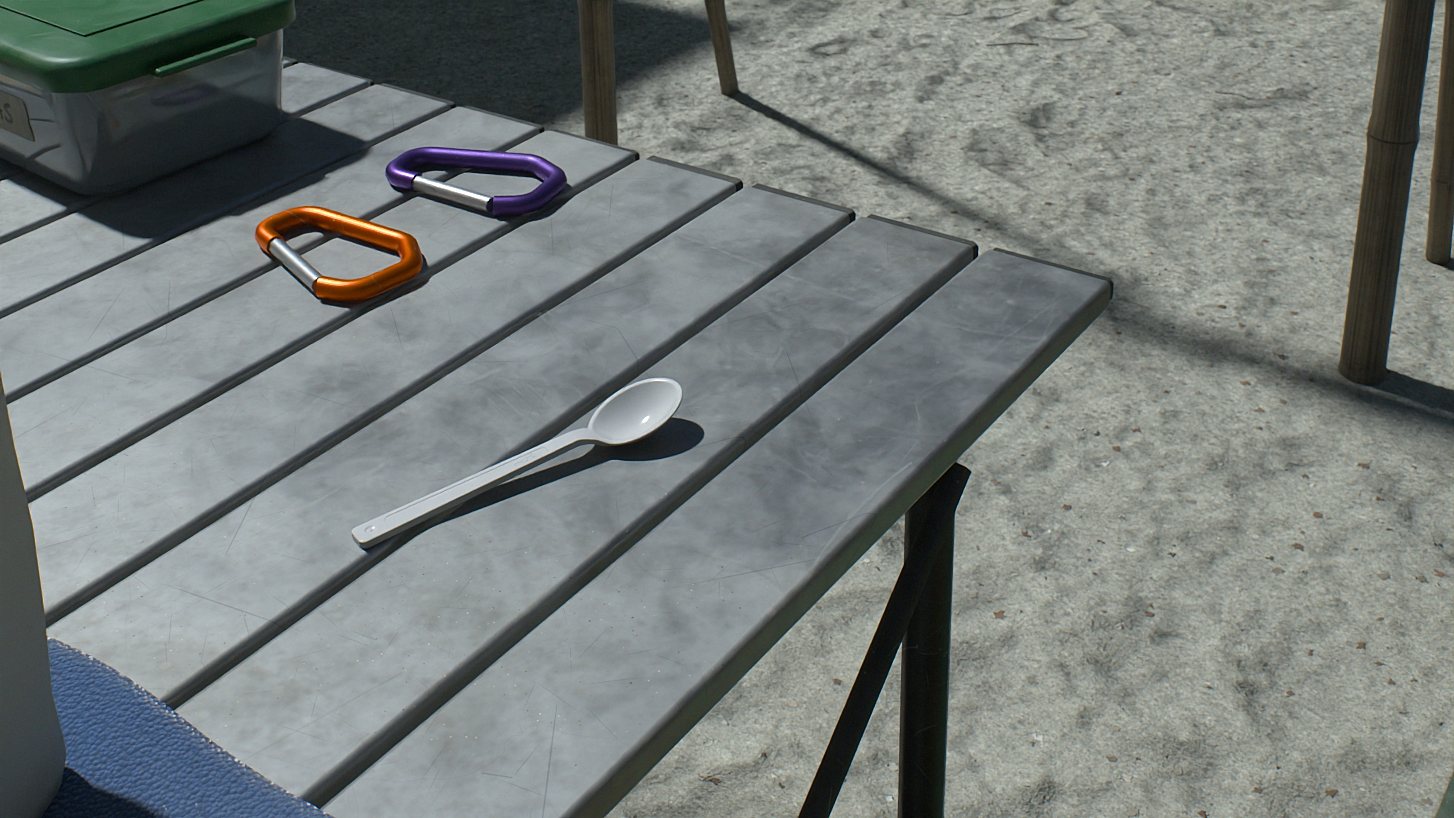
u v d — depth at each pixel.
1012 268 0.725
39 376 0.664
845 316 0.689
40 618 0.443
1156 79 2.883
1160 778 1.415
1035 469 1.832
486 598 0.530
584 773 0.461
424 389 0.656
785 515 0.566
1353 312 1.954
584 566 0.545
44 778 0.445
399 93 0.935
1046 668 1.542
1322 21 3.129
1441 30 3.067
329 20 3.293
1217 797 1.394
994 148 2.632
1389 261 1.915
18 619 0.431
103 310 0.712
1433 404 1.929
